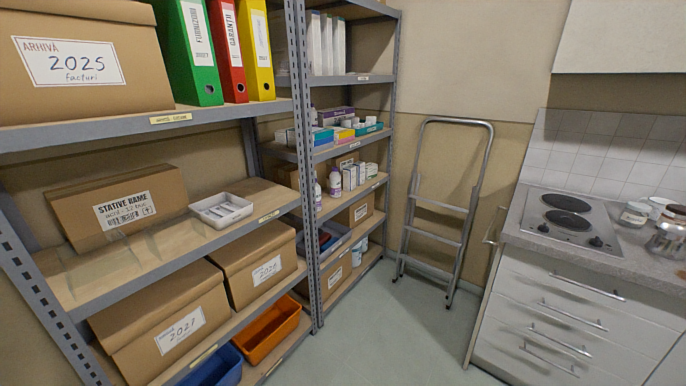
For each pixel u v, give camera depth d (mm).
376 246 2175
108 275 709
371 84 1772
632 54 831
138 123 624
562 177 1295
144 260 765
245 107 839
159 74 670
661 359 840
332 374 1342
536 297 1014
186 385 1206
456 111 1501
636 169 1128
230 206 1069
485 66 1344
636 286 816
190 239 861
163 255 786
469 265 1776
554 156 1287
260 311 1125
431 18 1421
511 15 1217
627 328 867
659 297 792
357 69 1799
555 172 1306
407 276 1987
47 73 519
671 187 1084
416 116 1655
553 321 1005
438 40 1436
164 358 862
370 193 1896
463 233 1616
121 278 698
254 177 1377
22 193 771
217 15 757
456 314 1672
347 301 1772
